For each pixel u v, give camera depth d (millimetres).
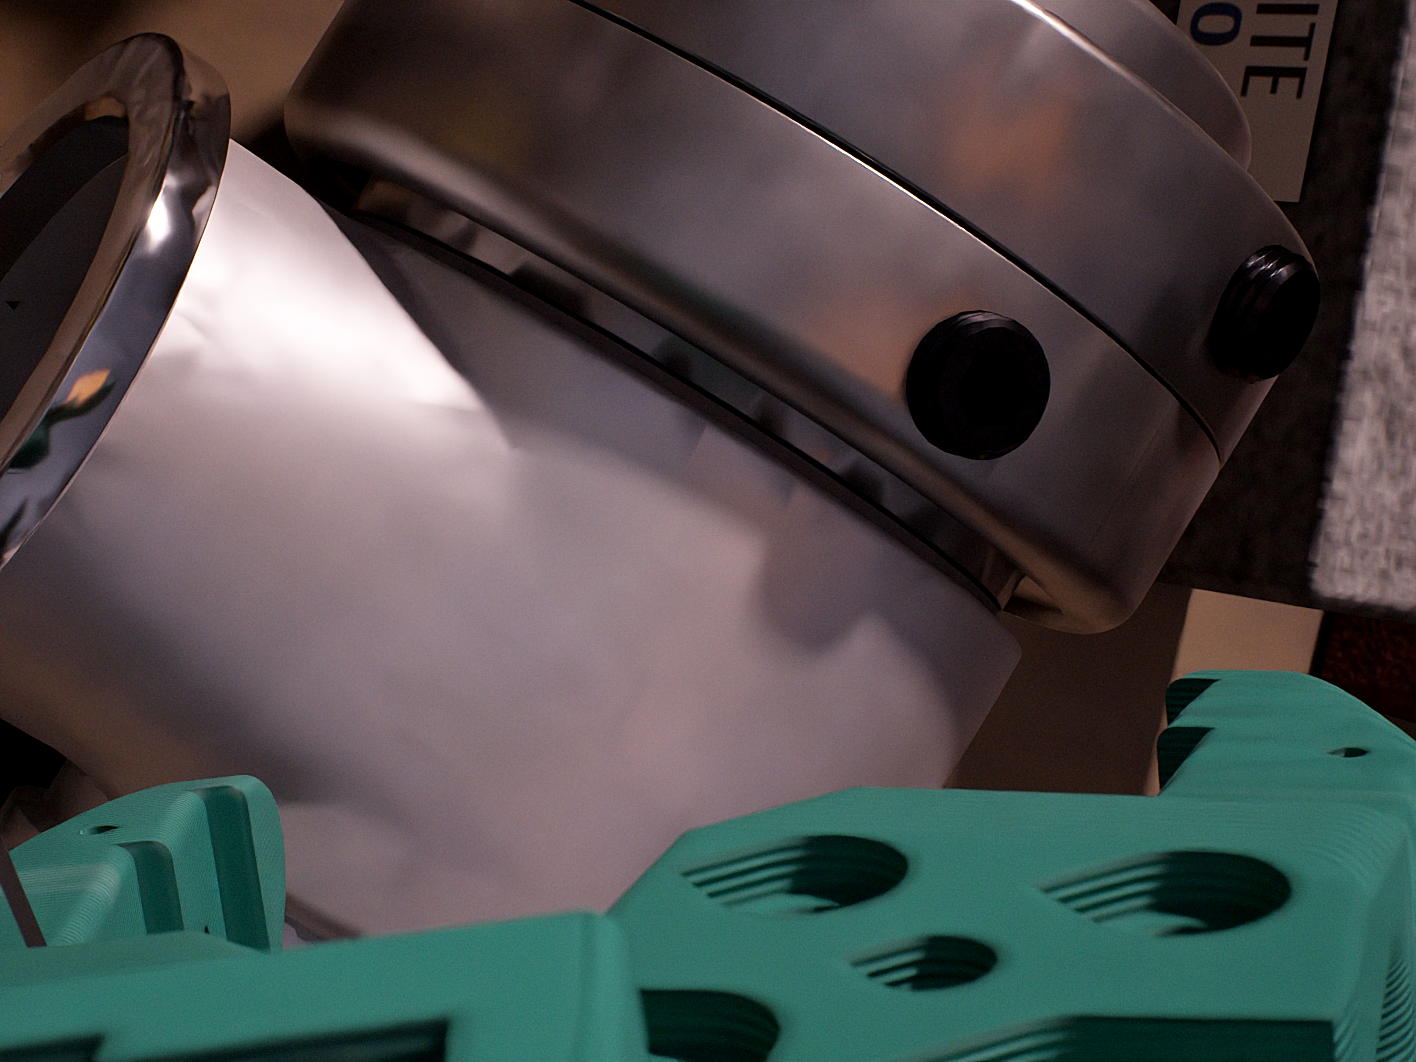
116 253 198
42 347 239
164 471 202
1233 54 311
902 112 204
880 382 205
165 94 208
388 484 206
